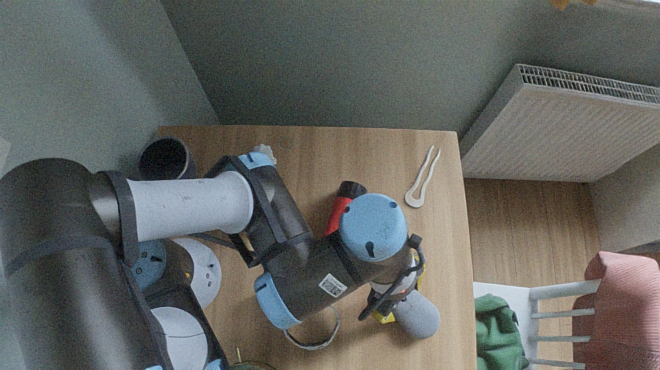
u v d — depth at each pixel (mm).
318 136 673
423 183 634
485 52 792
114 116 548
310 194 630
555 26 675
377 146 665
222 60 862
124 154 588
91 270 178
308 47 816
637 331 474
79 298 163
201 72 907
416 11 693
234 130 678
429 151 656
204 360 339
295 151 661
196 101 937
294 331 545
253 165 364
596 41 691
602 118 845
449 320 548
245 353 531
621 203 1200
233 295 565
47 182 186
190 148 665
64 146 424
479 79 893
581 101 775
